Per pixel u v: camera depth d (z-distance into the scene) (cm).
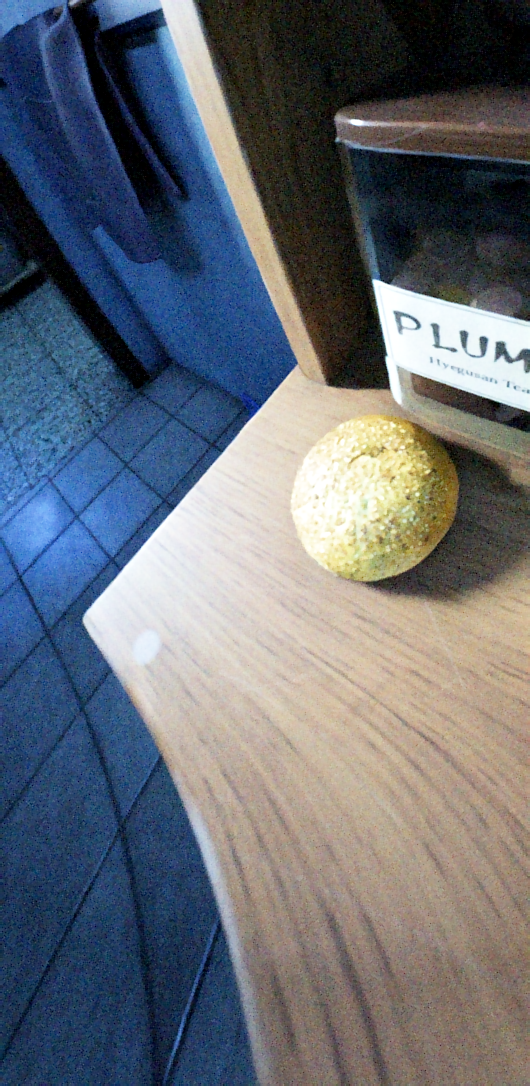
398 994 8.5
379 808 9.9
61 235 104.3
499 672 11.8
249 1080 42.6
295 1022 8.6
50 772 58.7
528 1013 8.2
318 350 22.2
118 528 93.2
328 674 12.6
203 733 11.6
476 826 9.4
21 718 64.1
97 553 87.9
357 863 9.4
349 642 13.4
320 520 15.0
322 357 22.7
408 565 14.4
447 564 15.3
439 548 15.9
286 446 21.3
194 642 13.9
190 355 123.8
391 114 12.0
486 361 15.3
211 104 14.6
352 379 24.2
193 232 72.8
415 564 14.6
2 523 96.3
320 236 20.4
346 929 8.9
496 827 9.4
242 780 10.7
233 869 9.7
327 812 10.0
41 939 50.0
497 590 14.0
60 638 72.8
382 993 8.5
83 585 81.5
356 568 14.1
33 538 92.1
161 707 12.3
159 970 46.6
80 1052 45.6
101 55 52.2
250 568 16.3
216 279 79.2
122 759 58.0
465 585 14.5
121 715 62.0
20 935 50.6
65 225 104.8
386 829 9.6
